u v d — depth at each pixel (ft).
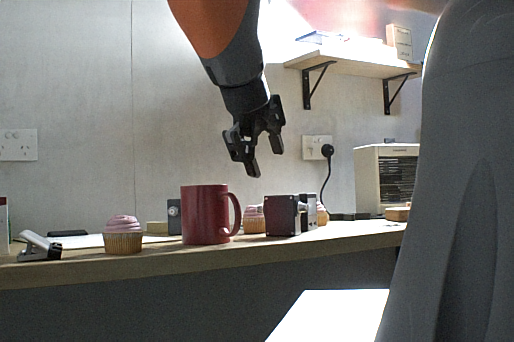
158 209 4.555
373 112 5.912
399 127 6.117
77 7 4.268
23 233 2.377
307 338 1.208
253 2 2.617
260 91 2.885
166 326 4.527
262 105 2.917
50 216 4.081
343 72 5.595
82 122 4.254
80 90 4.256
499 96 0.810
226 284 4.851
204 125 4.824
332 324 1.326
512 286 0.720
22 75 4.018
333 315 1.424
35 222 4.018
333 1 5.707
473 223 0.841
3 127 3.927
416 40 6.374
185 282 4.644
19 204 3.962
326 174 5.514
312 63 5.155
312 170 5.423
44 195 4.066
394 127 6.073
